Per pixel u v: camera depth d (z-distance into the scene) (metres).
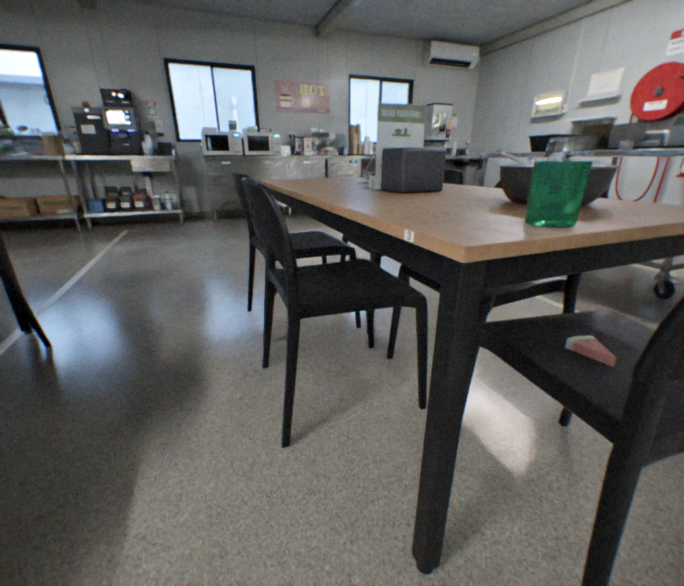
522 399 1.282
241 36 4.752
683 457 1.031
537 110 5.167
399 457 1.034
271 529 0.834
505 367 1.479
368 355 1.574
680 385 0.632
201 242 3.748
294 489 0.935
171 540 0.811
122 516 0.866
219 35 4.660
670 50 3.703
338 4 4.284
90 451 1.060
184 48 4.571
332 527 0.838
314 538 0.814
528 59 5.260
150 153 4.379
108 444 1.086
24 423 1.174
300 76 5.182
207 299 2.214
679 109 3.658
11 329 1.829
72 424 1.169
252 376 1.424
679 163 3.760
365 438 1.105
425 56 5.677
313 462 1.018
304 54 5.103
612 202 0.927
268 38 4.874
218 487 0.942
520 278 0.541
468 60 5.819
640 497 0.909
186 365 1.502
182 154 4.966
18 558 0.775
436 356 0.570
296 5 4.374
